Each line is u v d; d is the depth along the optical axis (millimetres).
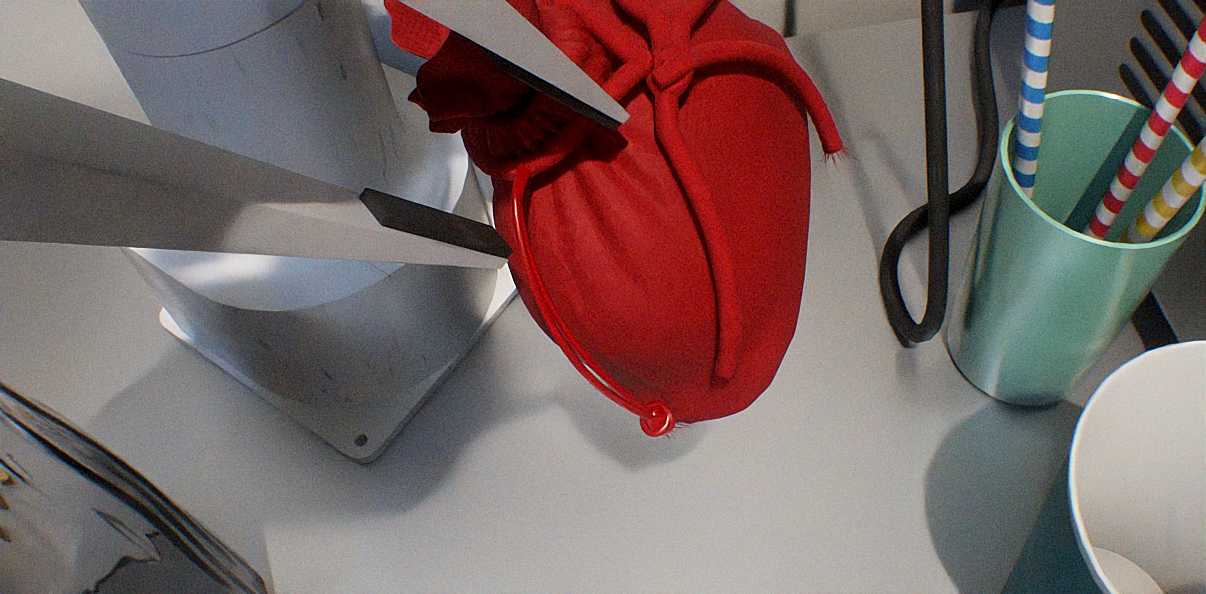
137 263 378
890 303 403
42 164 91
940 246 347
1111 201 331
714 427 386
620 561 359
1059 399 374
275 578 366
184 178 108
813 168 455
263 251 122
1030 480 361
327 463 391
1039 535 267
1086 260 295
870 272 420
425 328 381
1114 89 373
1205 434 274
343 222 130
